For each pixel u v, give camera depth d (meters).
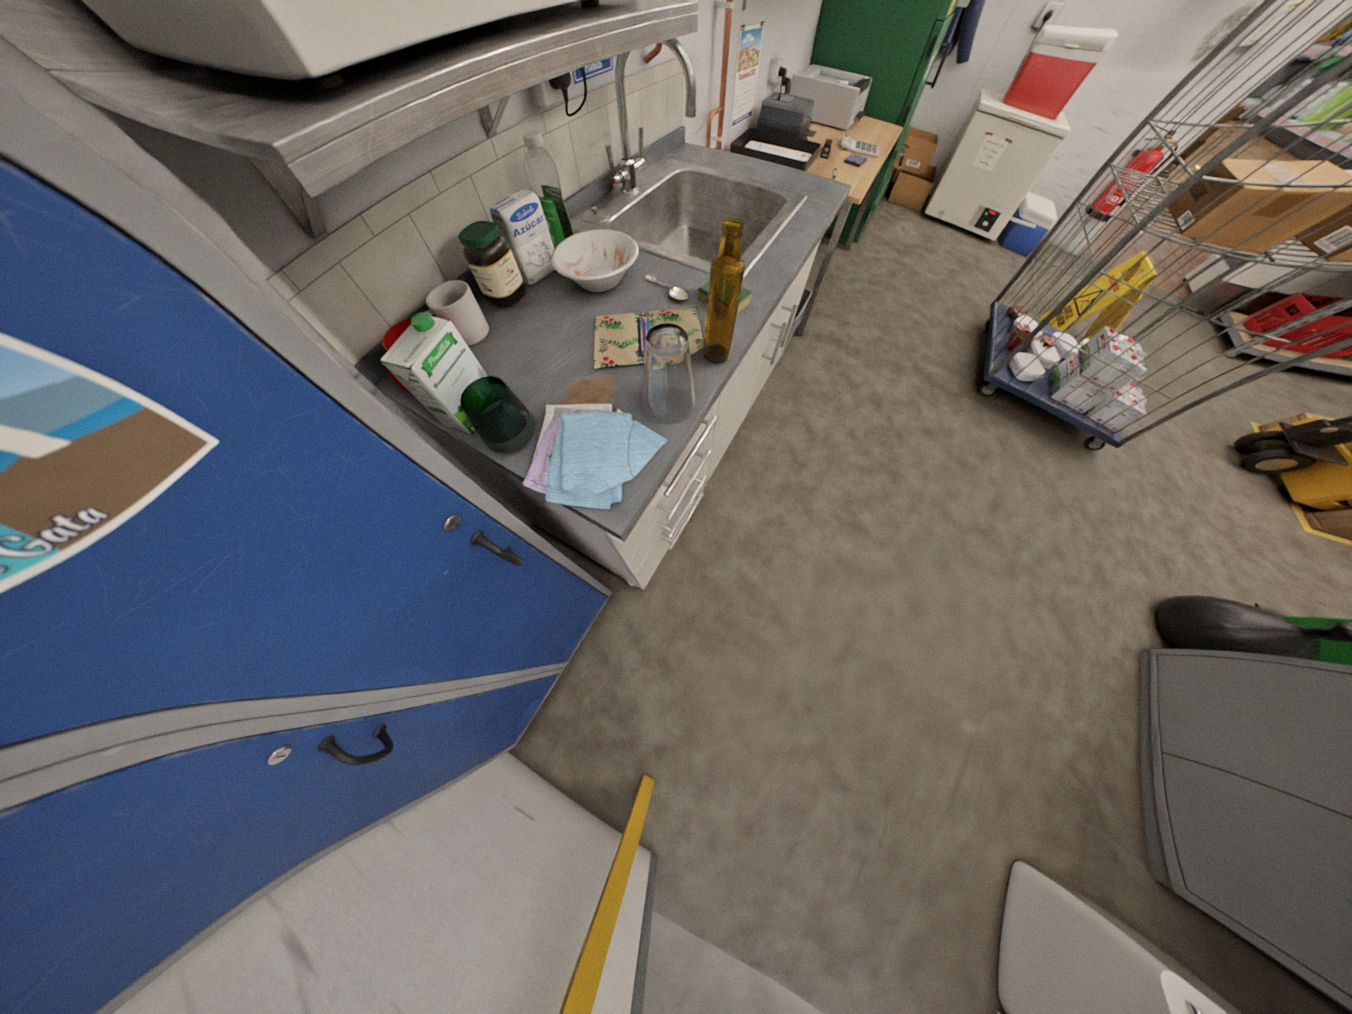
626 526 0.504
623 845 0.707
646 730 1.120
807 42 1.492
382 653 0.370
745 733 1.113
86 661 0.150
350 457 0.254
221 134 0.179
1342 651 0.967
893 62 1.468
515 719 0.928
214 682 0.208
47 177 0.101
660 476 0.542
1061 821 0.928
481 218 0.663
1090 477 1.524
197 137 0.199
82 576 0.138
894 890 0.882
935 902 0.858
